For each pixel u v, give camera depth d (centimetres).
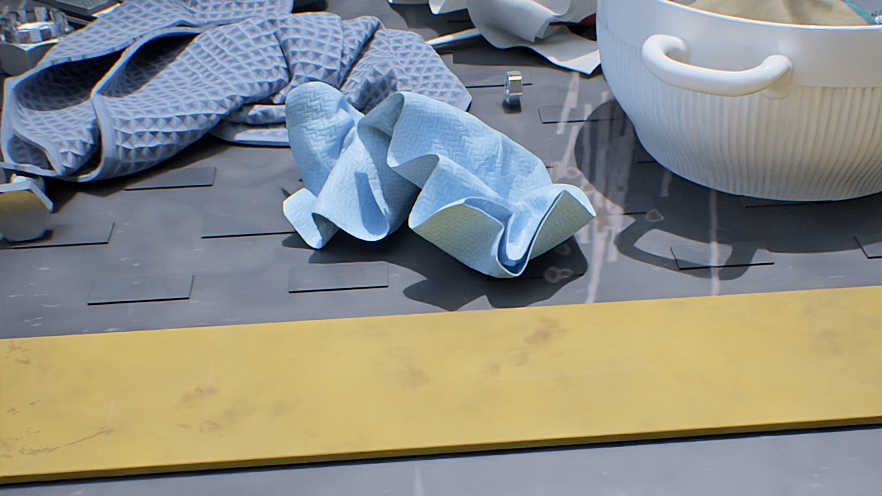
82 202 70.7
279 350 57.6
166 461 51.3
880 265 64.3
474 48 88.4
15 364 57.0
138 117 71.9
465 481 51.1
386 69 77.4
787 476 51.2
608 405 54.0
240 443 52.2
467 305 61.7
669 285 63.0
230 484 51.1
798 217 68.4
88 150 72.0
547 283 63.2
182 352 57.6
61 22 84.1
